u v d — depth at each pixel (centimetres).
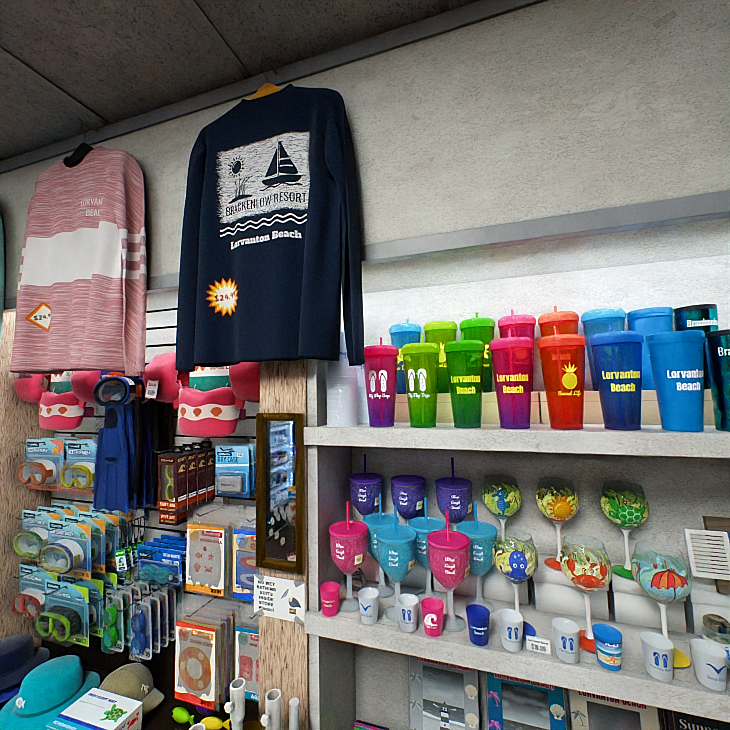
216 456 132.3
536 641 81.5
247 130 102.1
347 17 97.3
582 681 75.9
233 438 141.2
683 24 77.5
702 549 86.2
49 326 123.9
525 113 86.4
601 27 82.5
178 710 127.8
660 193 76.7
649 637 76.9
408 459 119.5
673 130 76.7
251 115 102.0
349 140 93.3
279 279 94.8
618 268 104.4
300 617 97.3
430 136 93.3
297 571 96.6
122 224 112.1
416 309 122.1
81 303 117.4
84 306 117.6
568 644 77.3
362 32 101.5
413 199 93.6
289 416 100.2
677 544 95.8
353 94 101.2
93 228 119.8
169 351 154.2
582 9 84.0
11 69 110.5
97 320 111.5
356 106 100.6
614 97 80.6
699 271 98.4
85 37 101.5
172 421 148.2
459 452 114.6
